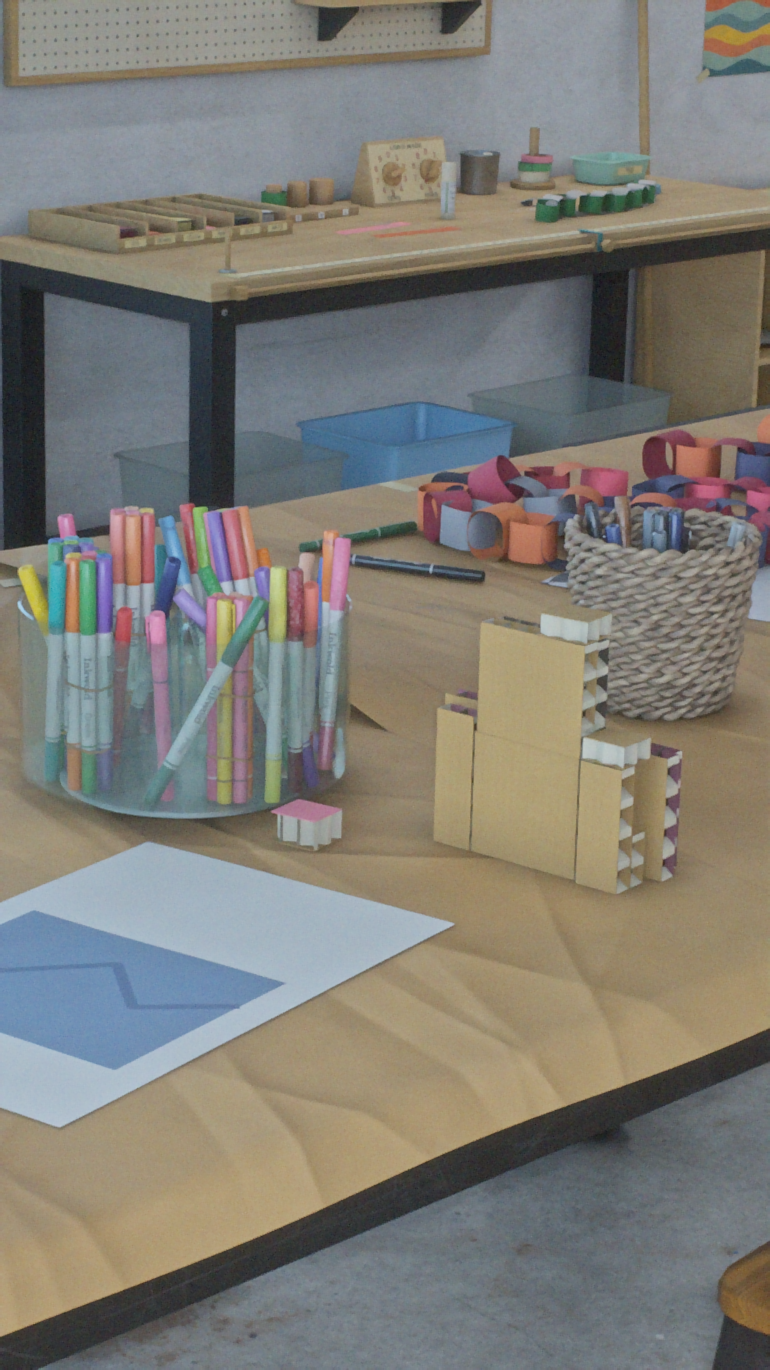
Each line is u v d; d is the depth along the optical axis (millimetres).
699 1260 3677
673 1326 3520
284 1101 1912
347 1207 1914
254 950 2148
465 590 3098
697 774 2551
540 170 6760
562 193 6722
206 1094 1920
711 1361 3445
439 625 2971
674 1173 3902
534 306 7062
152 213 6009
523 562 3185
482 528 3229
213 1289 1845
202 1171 1815
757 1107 4101
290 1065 1965
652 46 7147
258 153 6372
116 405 6254
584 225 6266
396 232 6111
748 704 2745
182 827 2395
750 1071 4213
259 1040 2002
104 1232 1750
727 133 7404
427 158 6536
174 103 6186
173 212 5964
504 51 6810
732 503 3258
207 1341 3461
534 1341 3479
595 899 2265
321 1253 3671
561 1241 3716
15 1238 1728
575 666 2256
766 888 2296
